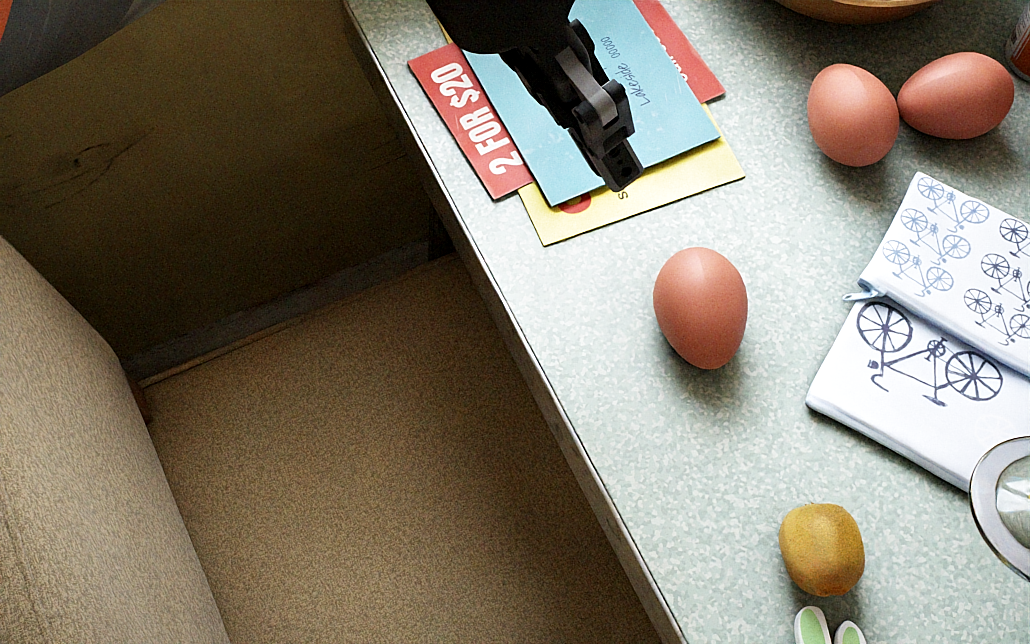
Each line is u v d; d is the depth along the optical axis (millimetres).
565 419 817
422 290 1148
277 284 1442
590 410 818
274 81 1144
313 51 1134
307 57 1137
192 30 1043
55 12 326
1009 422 813
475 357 1120
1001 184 904
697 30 956
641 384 827
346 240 1431
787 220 885
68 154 1100
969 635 762
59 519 652
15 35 302
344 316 1136
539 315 846
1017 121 929
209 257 1333
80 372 841
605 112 624
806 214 888
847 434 816
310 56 1138
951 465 796
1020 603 771
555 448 1090
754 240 877
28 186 1111
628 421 815
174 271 1325
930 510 795
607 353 836
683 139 903
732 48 950
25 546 609
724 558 777
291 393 1098
